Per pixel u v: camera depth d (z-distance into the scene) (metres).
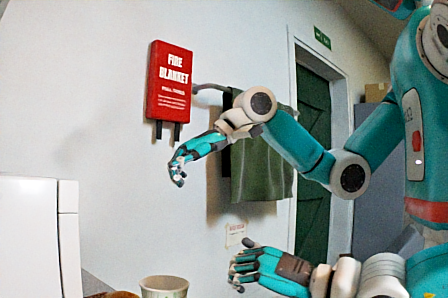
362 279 0.272
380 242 2.318
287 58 1.816
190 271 1.234
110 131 1.008
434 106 0.331
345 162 0.510
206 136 0.480
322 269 0.294
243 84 1.506
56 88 0.870
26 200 0.339
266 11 1.686
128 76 1.059
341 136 2.543
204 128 1.315
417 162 0.385
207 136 0.480
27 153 0.803
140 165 1.090
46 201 0.359
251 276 0.307
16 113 0.778
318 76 2.480
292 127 0.508
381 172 2.370
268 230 1.621
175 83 1.157
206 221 1.307
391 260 0.272
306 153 0.513
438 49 0.296
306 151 0.513
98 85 0.976
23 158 0.793
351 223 2.478
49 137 0.855
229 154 1.329
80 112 0.931
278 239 1.688
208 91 1.337
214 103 1.361
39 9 0.809
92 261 0.936
